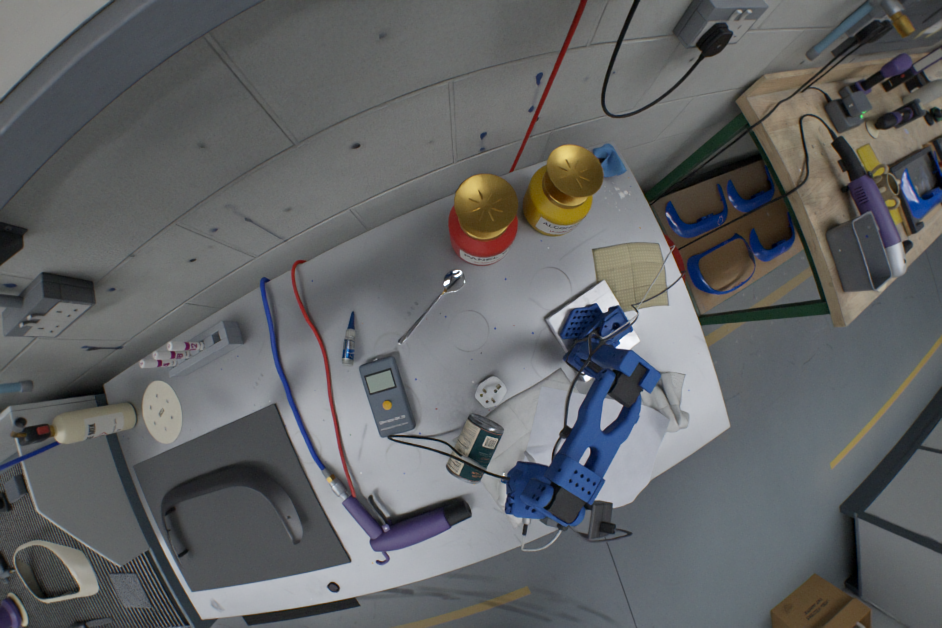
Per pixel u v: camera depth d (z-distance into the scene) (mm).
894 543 1001
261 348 576
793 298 1487
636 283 581
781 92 621
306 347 576
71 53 65
